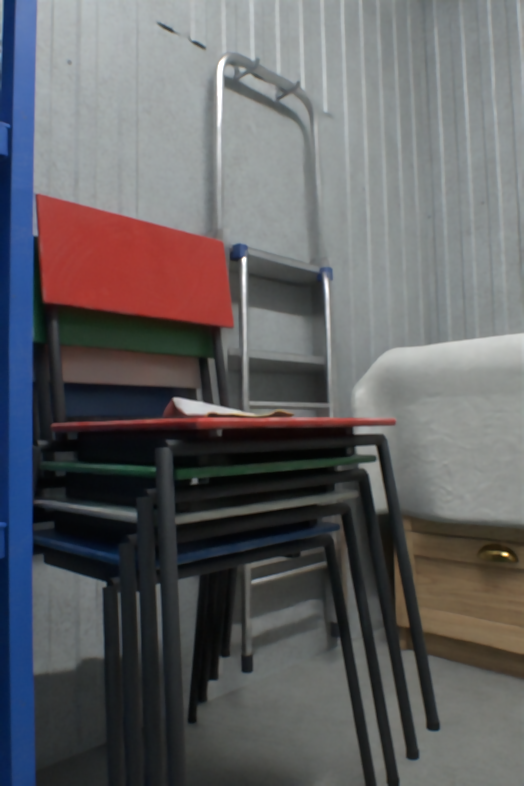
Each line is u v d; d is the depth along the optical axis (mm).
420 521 1655
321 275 1645
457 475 1537
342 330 1833
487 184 2061
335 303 1816
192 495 730
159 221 1379
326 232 1804
